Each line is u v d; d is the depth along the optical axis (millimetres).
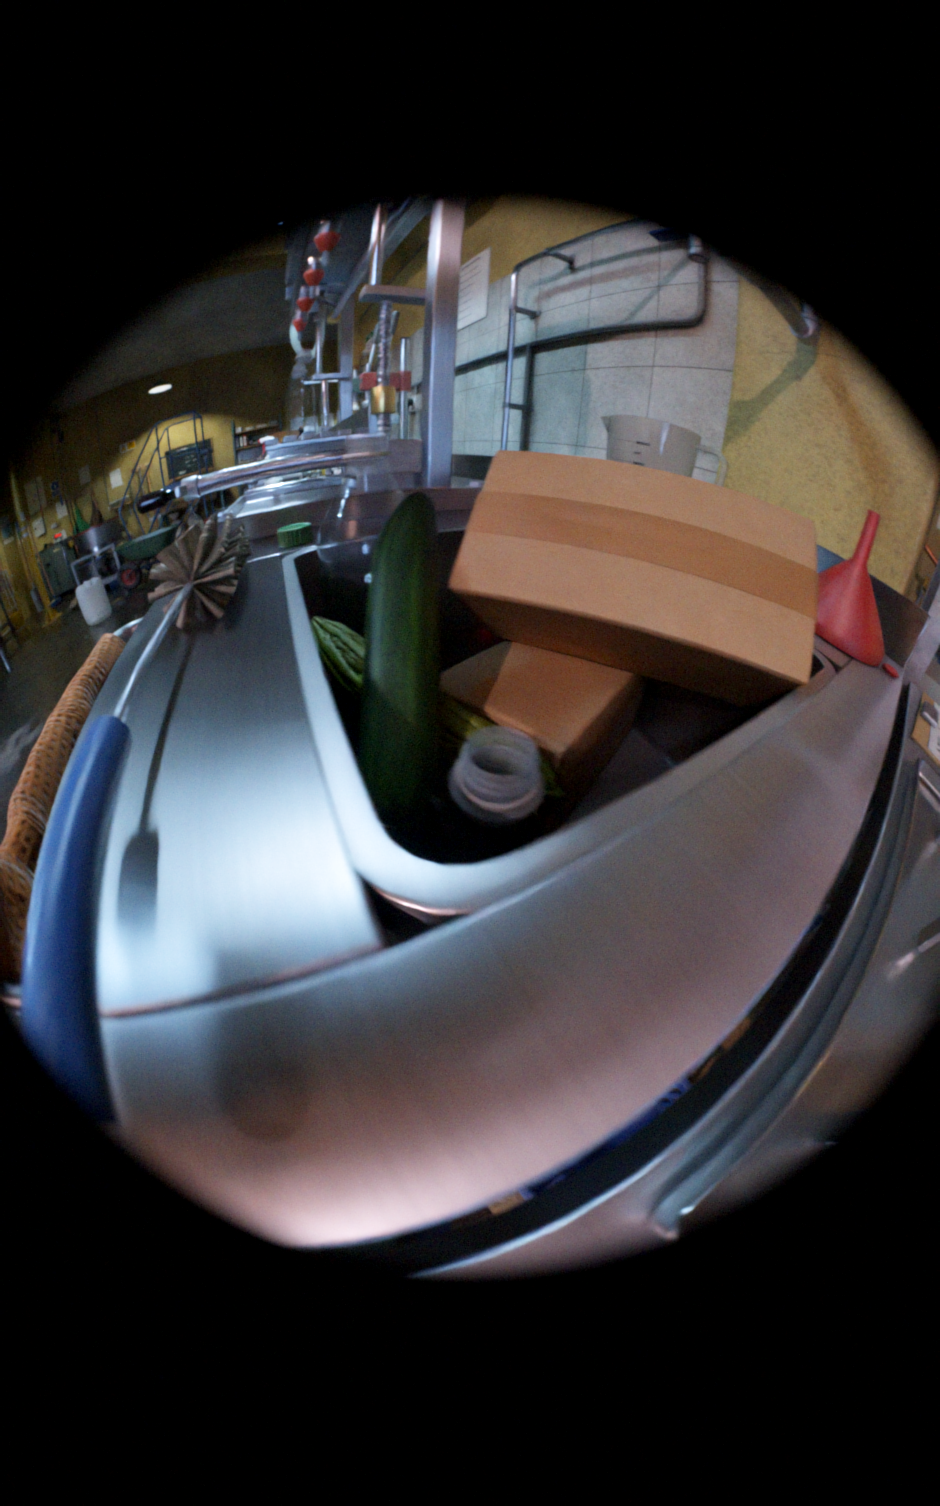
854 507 222
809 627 139
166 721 109
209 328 1923
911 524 165
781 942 61
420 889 76
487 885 77
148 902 62
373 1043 50
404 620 169
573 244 291
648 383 458
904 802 116
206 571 167
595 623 184
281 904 69
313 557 278
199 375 2924
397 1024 54
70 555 3294
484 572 193
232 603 188
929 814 105
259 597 192
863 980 51
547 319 539
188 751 99
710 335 298
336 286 395
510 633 267
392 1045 50
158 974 50
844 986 58
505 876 79
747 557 149
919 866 84
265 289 1530
